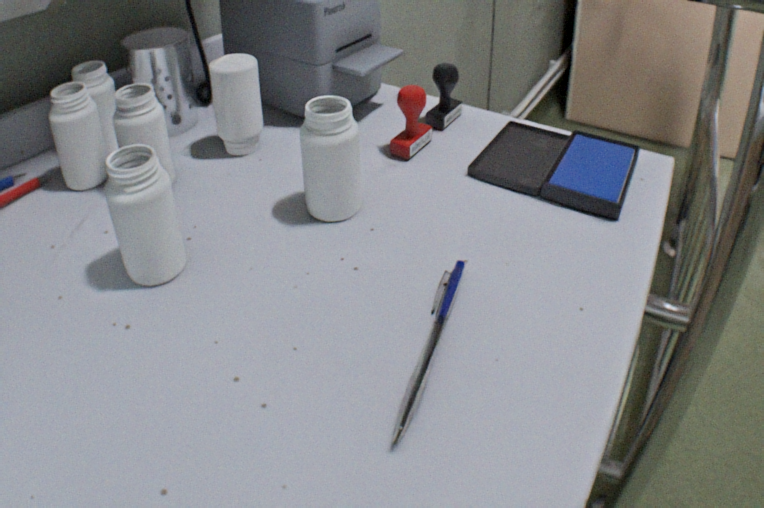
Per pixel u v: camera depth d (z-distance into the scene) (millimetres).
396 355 279
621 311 303
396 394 253
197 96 606
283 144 514
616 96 2179
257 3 552
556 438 223
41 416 207
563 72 2587
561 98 2571
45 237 347
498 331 296
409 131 498
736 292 529
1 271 303
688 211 1355
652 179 449
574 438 222
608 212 396
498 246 373
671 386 600
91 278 315
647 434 640
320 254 363
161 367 256
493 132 543
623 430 922
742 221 502
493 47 1636
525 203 423
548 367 267
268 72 570
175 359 263
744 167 496
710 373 1024
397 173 468
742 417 891
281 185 445
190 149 496
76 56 516
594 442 218
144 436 212
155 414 226
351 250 368
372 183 453
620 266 344
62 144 396
